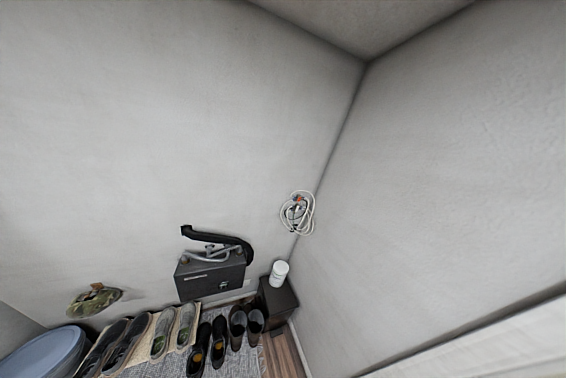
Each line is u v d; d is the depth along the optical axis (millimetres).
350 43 487
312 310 875
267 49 453
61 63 347
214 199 680
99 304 680
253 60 456
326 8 382
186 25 376
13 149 396
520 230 269
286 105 559
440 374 353
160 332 826
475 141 320
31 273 593
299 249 1044
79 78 367
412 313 417
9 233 496
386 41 461
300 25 442
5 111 358
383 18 390
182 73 421
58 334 756
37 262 577
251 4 392
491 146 300
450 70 359
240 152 600
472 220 321
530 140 262
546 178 248
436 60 383
